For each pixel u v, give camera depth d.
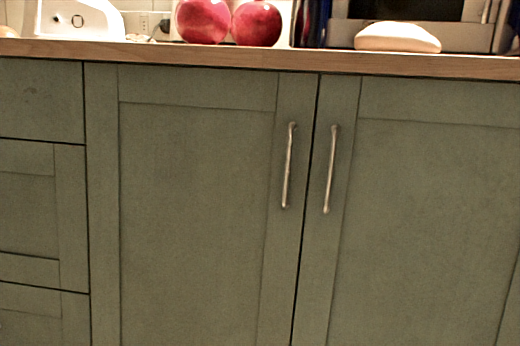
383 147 0.817
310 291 0.912
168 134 0.893
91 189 0.953
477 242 0.827
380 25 0.838
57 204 0.980
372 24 0.887
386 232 0.856
